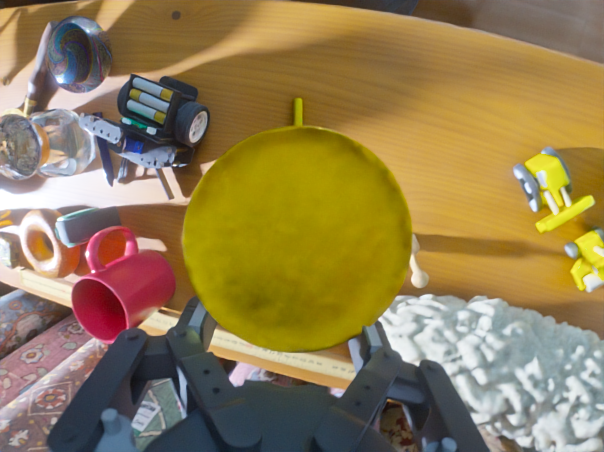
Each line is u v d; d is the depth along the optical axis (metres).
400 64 0.282
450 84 0.280
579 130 0.267
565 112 0.265
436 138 0.299
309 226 0.152
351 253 0.156
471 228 0.320
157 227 0.393
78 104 0.357
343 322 0.160
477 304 0.281
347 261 0.156
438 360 0.265
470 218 0.317
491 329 0.259
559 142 0.275
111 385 0.101
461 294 0.346
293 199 0.148
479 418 0.257
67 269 0.414
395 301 0.313
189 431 0.093
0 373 0.397
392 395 0.139
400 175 0.318
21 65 0.354
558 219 0.270
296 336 0.160
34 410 0.335
